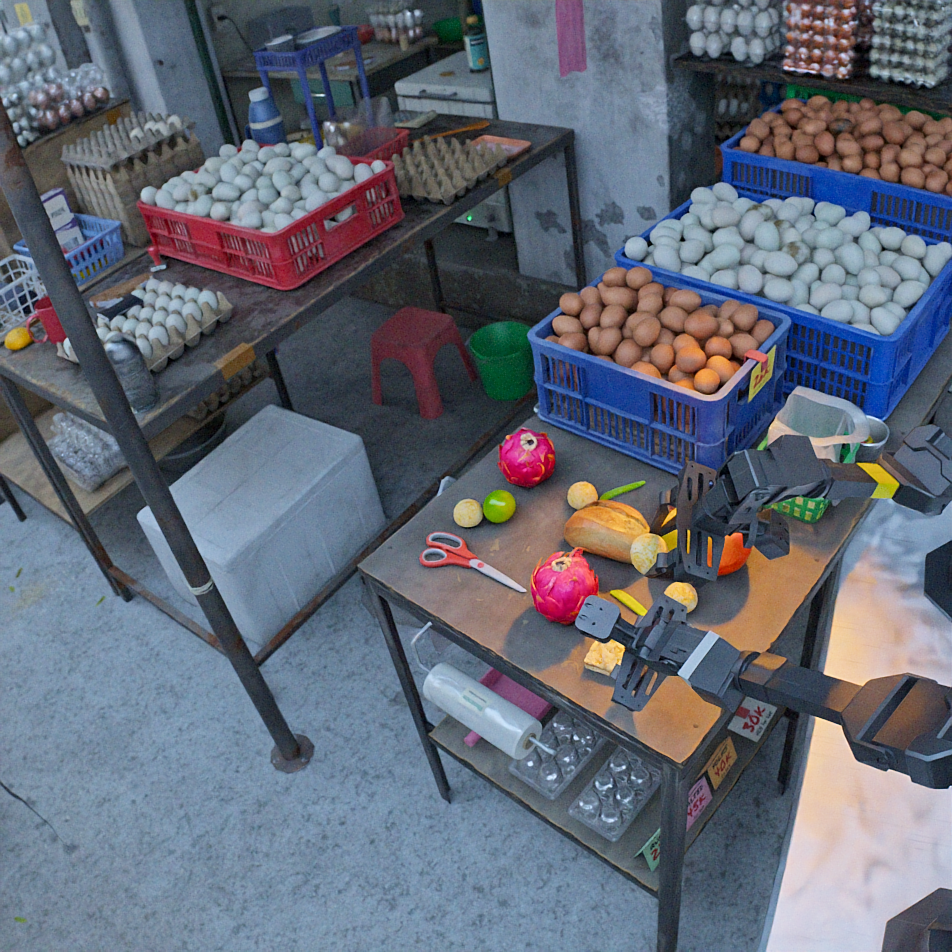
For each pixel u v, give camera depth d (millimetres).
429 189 2277
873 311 1502
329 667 2331
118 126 2449
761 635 1269
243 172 2109
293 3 3997
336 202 2016
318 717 2213
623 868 1509
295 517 2364
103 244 2260
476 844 1898
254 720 2229
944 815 1061
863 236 1671
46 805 2091
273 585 2373
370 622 2431
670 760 1144
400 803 2000
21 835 2028
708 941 1658
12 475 2686
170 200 2165
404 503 2780
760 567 1366
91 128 2413
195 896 1870
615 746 1701
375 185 2094
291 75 3496
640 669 1108
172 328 1848
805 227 1715
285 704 2256
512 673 1316
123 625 2542
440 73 3233
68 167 2354
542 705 1793
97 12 3273
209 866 1926
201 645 2446
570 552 1349
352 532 2597
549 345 1566
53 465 2263
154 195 2197
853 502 1440
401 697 2228
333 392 3299
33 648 2515
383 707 2212
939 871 1006
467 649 1377
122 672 2404
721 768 1605
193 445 3169
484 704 1326
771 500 948
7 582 2755
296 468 2443
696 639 988
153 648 2459
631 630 1095
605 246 2859
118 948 1785
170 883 1900
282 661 2366
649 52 2333
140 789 2104
